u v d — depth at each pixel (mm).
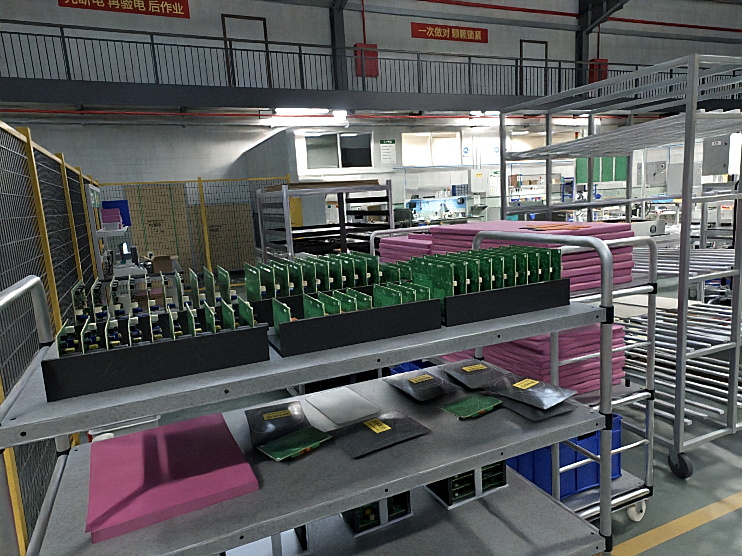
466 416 1277
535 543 1359
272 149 9357
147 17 11687
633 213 9251
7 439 776
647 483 2161
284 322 1020
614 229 2020
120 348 903
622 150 3645
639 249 3747
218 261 10406
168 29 11886
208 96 10544
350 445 1191
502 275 1239
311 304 1130
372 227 3359
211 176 11363
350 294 1206
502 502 1540
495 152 14415
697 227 7648
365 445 1181
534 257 1287
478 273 1206
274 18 12820
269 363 992
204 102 10526
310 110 11600
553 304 1304
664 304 3447
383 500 1450
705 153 6082
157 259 5233
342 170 12608
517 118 14589
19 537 1709
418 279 1327
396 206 13339
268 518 970
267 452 1155
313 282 1343
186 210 8709
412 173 13417
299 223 8682
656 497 2385
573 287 1957
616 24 17428
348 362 993
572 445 1443
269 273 1318
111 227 5062
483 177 14165
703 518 2226
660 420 3133
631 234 2058
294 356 1027
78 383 878
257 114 11024
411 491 1622
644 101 3242
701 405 2658
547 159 3514
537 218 15328
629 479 2221
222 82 12492
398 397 1504
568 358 2027
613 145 3256
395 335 1124
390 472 1102
